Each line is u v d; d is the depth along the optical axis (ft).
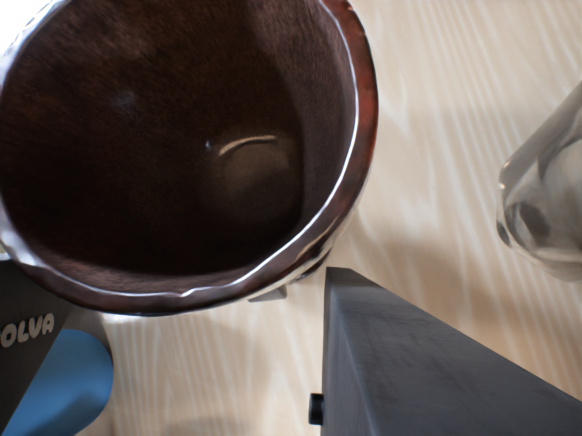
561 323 0.608
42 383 0.521
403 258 0.661
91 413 0.643
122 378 0.704
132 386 0.699
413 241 0.663
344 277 0.301
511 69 0.684
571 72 0.667
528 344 0.610
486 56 0.694
